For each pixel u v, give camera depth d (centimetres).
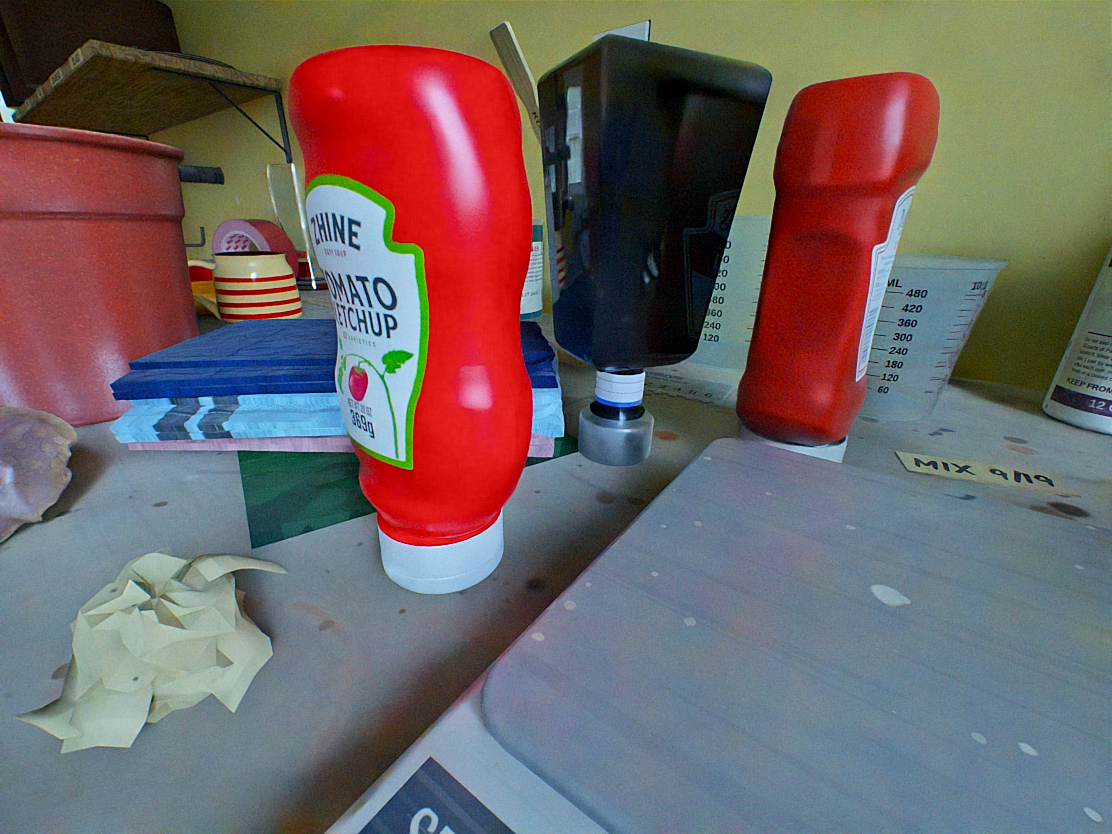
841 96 16.2
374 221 11.1
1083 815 7.4
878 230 17.2
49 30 101.1
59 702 11.4
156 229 29.6
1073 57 34.4
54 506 21.4
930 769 8.0
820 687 9.5
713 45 48.1
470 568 16.4
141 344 29.9
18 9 98.0
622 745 8.4
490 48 64.5
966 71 37.8
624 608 11.3
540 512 21.3
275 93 98.3
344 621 15.4
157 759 11.5
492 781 8.7
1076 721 8.8
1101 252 36.2
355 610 15.9
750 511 15.2
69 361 27.6
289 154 102.9
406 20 72.3
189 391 24.4
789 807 7.5
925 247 42.5
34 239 24.9
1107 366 28.8
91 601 12.3
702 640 10.5
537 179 65.9
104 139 25.4
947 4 37.4
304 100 10.9
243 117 111.8
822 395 19.5
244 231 73.1
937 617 11.2
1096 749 8.4
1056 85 35.2
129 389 24.2
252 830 10.1
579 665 9.9
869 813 7.4
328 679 13.5
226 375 24.8
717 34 47.6
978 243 40.3
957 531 14.3
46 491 19.5
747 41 46.2
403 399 12.8
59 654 14.2
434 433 12.9
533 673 9.7
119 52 78.7
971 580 12.3
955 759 8.2
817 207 17.5
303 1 86.0
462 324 12.1
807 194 17.6
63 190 24.9
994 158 38.2
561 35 57.7
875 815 7.4
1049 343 39.3
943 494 16.2
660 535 14.0
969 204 39.9
